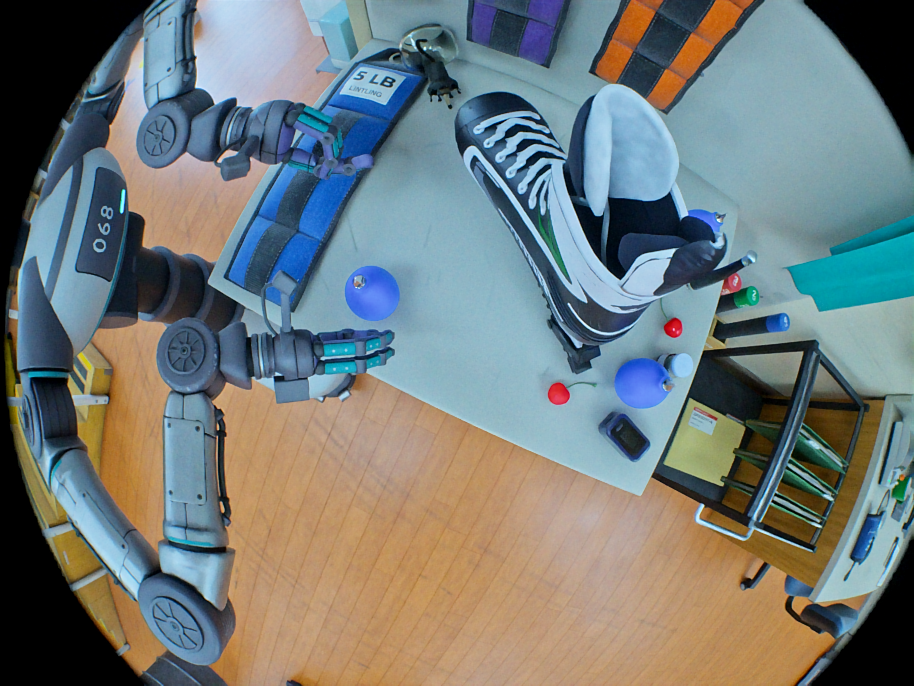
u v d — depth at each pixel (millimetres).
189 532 212
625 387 418
